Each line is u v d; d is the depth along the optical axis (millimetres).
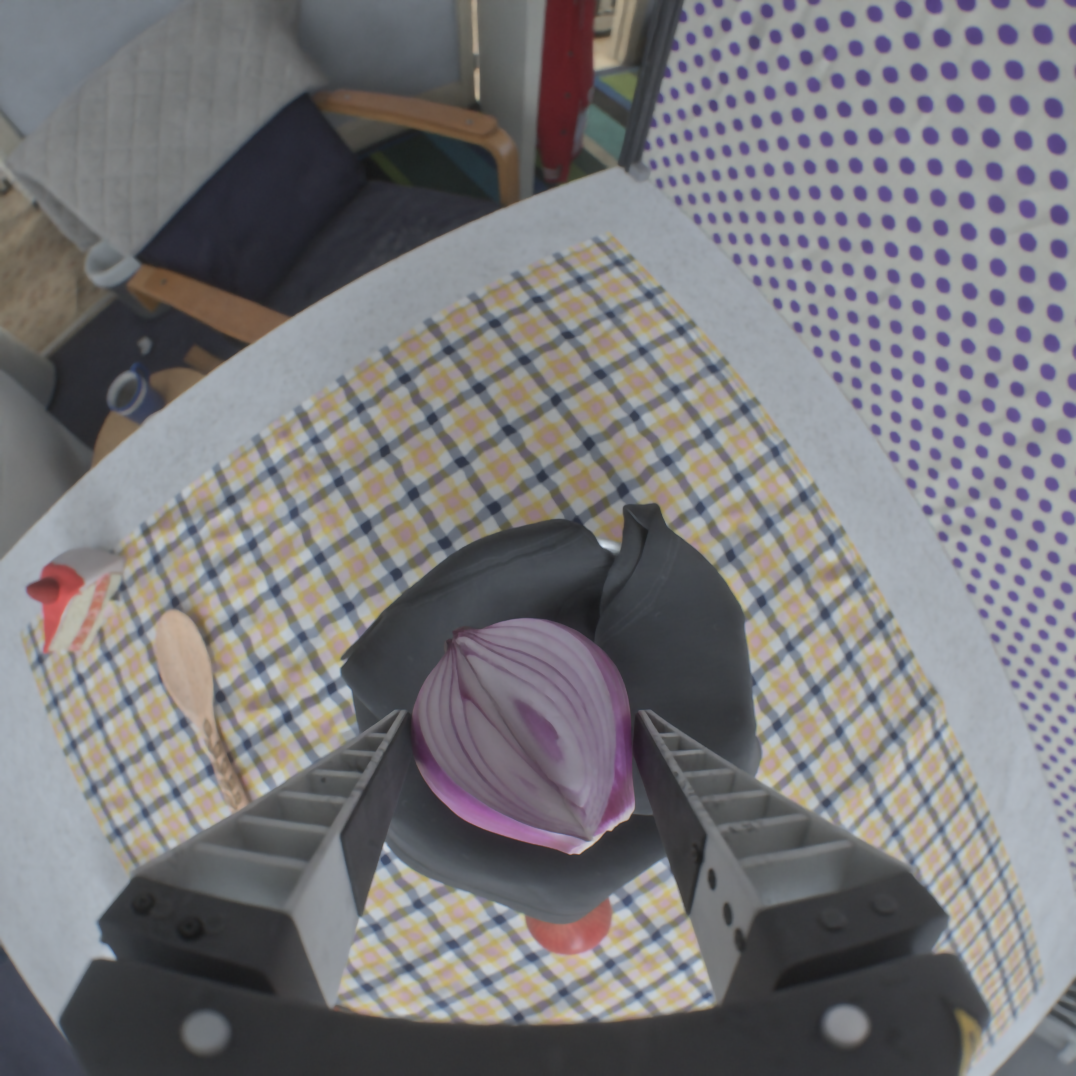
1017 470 337
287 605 420
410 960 371
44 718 380
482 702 157
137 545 418
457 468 449
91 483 426
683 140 440
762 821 90
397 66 1241
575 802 139
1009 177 203
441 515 441
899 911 58
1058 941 387
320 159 952
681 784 109
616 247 502
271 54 666
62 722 381
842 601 449
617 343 480
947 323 328
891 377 419
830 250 390
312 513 434
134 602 409
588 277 492
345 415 452
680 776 112
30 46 447
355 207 1079
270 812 95
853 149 297
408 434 452
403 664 258
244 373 455
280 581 423
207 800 384
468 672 164
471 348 470
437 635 270
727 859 79
